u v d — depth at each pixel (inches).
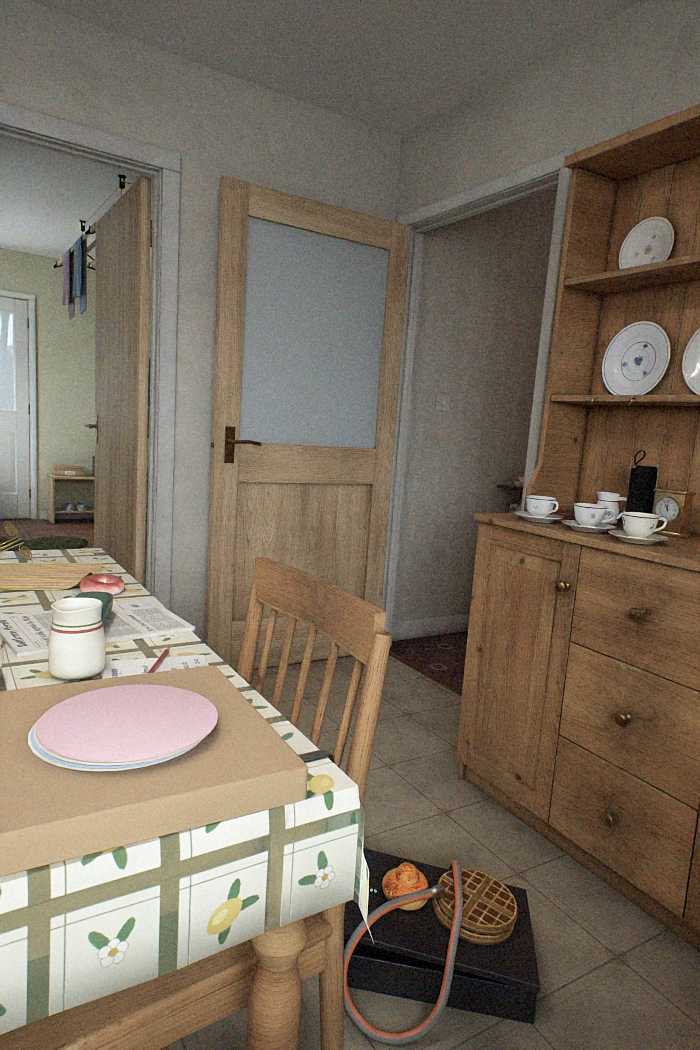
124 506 120.00
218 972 32.38
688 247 75.34
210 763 25.92
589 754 68.34
